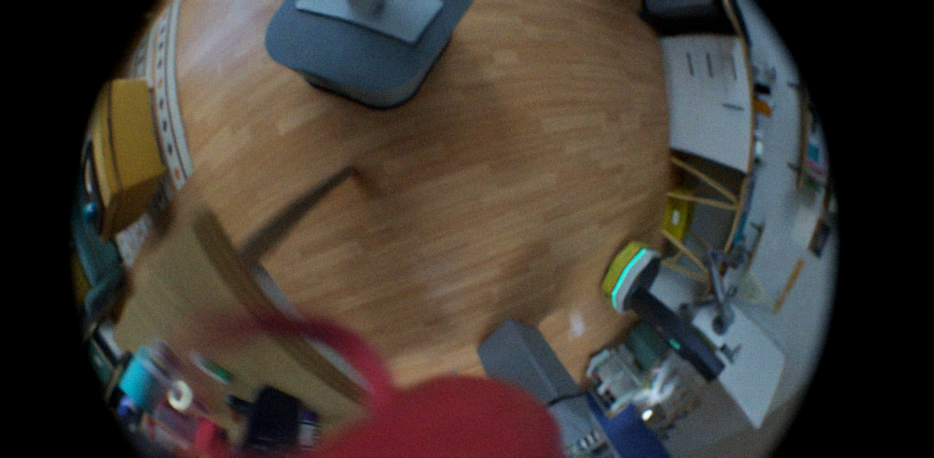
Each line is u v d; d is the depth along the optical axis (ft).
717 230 3.441
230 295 0.305
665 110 3.027
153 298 0.206
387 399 0.188
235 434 0.700
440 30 1.187
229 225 2.120
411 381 4.650
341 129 2.147
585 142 2.974
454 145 2.582
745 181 1.613
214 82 1.167
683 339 2.438
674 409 4.914
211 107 1.321
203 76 1.010
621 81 2.560
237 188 1.976
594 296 5.008
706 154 2.448
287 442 0.338
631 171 3.500
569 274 4.244
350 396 0.573
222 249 0.306
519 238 3.465
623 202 3.801
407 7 1.006
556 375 3.179
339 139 2.193
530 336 4.049
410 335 3.859
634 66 2.432
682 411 4.082
